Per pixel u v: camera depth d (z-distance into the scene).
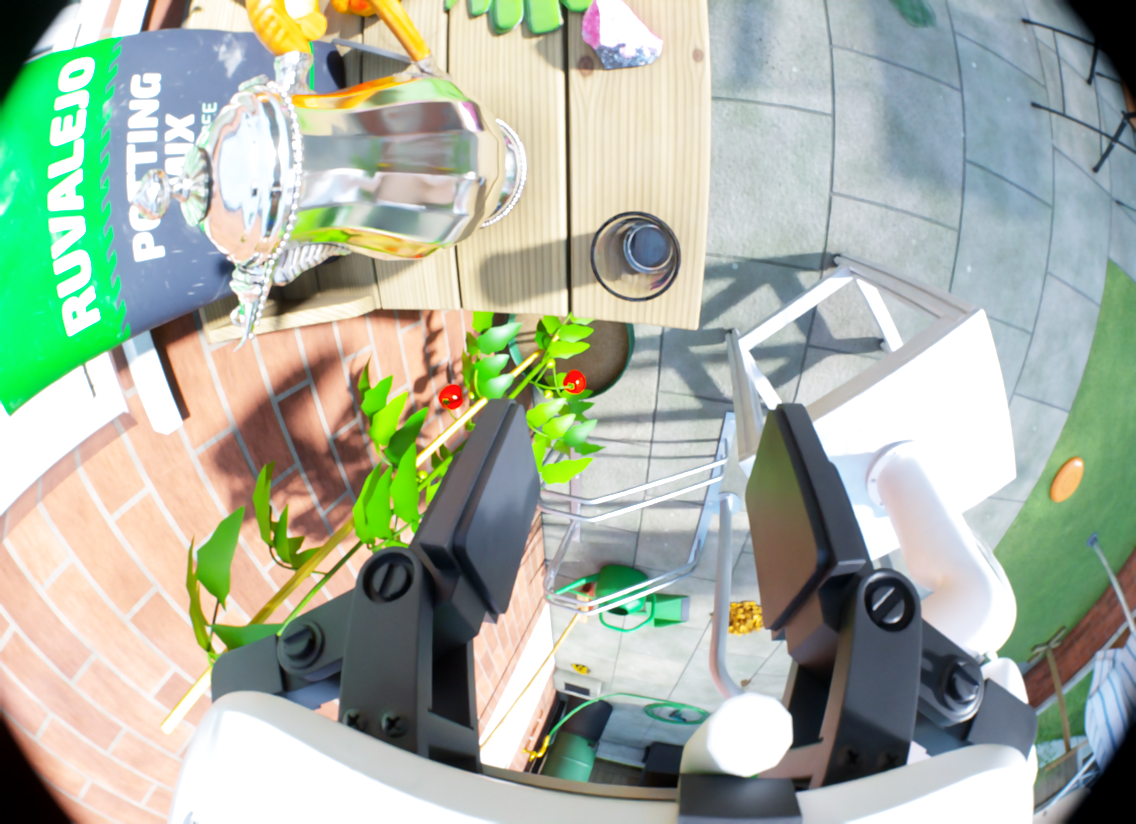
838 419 0.449
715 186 0.890
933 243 0.710
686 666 2.024
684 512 1.443
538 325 0.754
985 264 0.648
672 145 0.216
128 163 0.099
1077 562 0.717
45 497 0.126
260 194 0.095
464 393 0.976
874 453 0.448
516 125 0.239
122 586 0.216
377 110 0.127
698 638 1.830
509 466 0.077
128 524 0.240
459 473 0.066
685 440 1.293
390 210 0.158
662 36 0.176
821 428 0.464
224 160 0.081
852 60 0.558
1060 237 0.435
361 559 0.670
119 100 0.066
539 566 1.810
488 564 0.065
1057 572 0.810
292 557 0.344
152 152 0.114
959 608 0.214
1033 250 0.526
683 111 0.202
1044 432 0.710
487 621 0.073
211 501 0.366
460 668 0.059
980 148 0.493
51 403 0.163
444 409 0.901
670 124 0.209
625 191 0.242
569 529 1.552
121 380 0.232
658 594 1.723
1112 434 0.473
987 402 0.341
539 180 0.256
